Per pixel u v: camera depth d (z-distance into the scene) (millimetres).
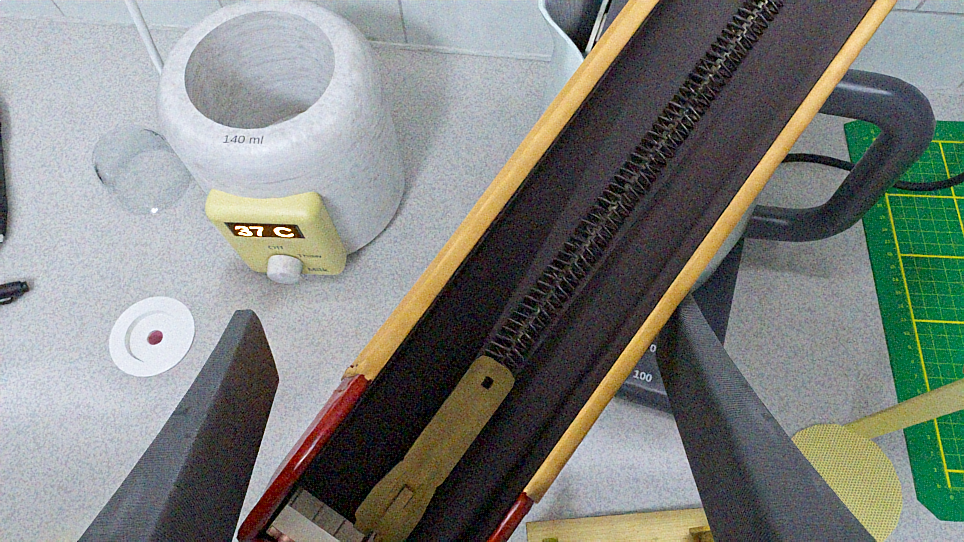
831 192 492
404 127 519
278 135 354
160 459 83
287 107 468
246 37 403
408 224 484
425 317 98
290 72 438
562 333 103
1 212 482
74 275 470
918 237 473
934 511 399
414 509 99
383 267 471
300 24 396
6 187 500
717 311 432
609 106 104
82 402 433
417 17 520
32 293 465
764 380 435
